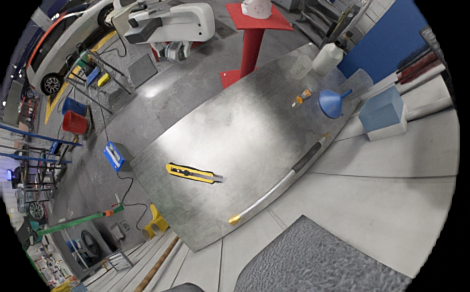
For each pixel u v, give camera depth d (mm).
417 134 85
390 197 93
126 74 1521
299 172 433
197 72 1483
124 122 1392
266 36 1599
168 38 206
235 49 1544
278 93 482
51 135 1399
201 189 428
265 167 438
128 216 1200
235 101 477
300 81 493
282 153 445
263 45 1561
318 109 472
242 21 542
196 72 1483
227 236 392
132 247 1122
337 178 261
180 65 1509
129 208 1219
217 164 441
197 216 412
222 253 309
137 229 1175
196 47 1596
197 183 431
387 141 171
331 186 257
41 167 690
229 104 475
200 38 201
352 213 145
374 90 401
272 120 464
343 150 335
